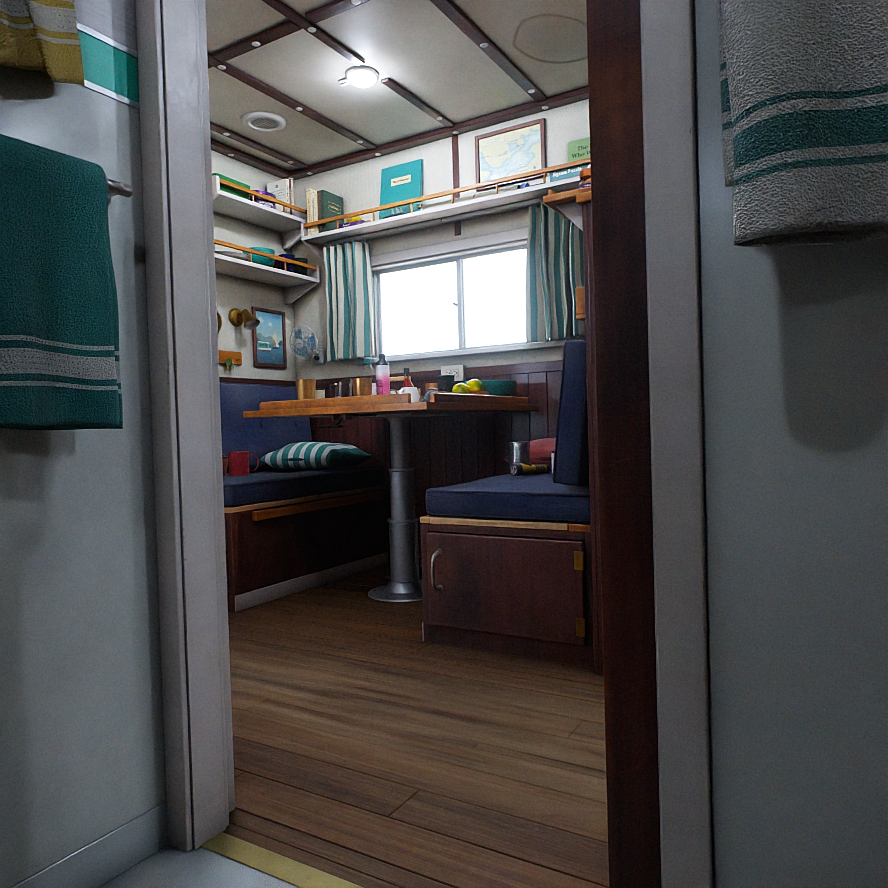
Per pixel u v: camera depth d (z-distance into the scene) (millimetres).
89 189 945
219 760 1153
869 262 618
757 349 667
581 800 1220
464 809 1202
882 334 615
